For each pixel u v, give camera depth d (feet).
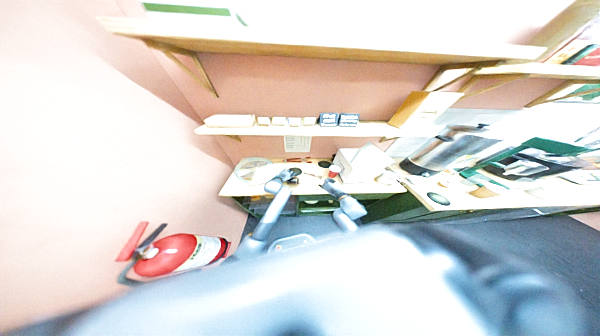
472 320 0.246
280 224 4.179
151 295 0.269
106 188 1.083
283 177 1.998
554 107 2.320
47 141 0.825
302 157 3.297
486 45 1.021
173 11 0.852
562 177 2.905
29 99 0.770
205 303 0.249
